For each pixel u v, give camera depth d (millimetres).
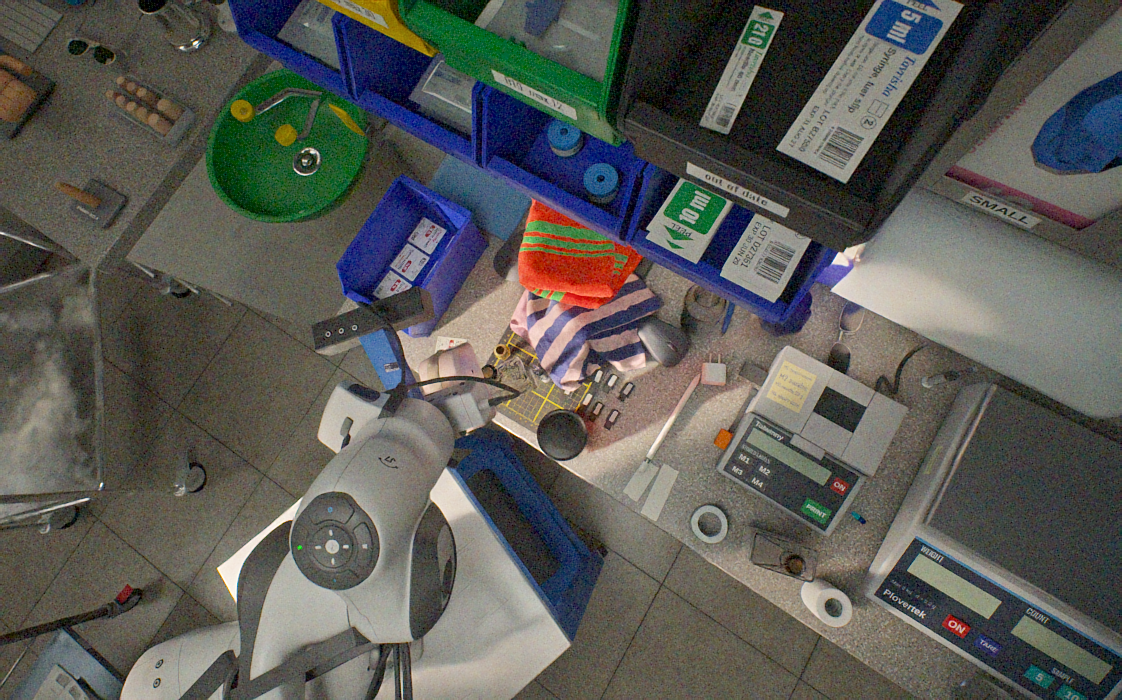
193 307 2131
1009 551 755
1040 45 341
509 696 909
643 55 304
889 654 831
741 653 1646
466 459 1663
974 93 239
